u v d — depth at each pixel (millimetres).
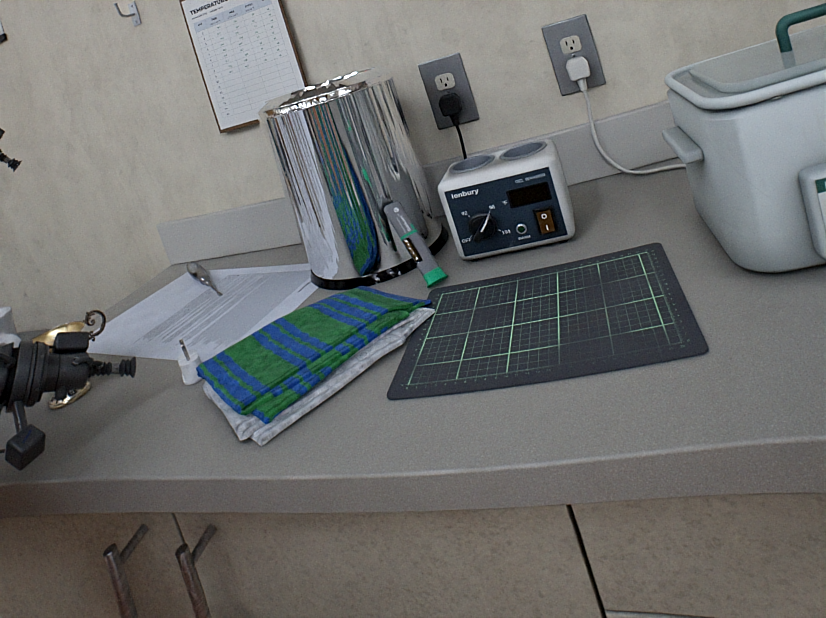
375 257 769
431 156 997
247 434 466
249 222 1088
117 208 1205
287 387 503
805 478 306
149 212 1180
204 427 508
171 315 847
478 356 506
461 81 964
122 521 521
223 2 1056
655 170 837
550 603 402
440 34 971
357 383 522
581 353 458
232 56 1062
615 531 382
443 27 968
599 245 664
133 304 952
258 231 1085
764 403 336
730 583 363
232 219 1098
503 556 409
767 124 447
